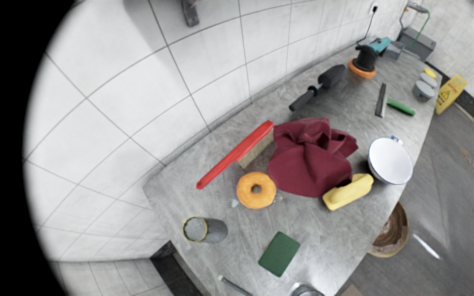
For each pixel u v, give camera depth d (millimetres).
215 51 377
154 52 269
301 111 587
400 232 1138
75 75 173
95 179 316
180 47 304
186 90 394
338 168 469
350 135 524
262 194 404
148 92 316
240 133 535
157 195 426
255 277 344
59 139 198
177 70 337
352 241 386
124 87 265
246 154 489
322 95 633
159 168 491
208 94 459
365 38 1022
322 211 424
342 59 781
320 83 622
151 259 812
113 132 300
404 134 559
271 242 357
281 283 338
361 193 413
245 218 411
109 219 420
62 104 176
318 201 437
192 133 514
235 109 598
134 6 181
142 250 699
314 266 358
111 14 162
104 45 186
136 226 559
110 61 212
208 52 364
